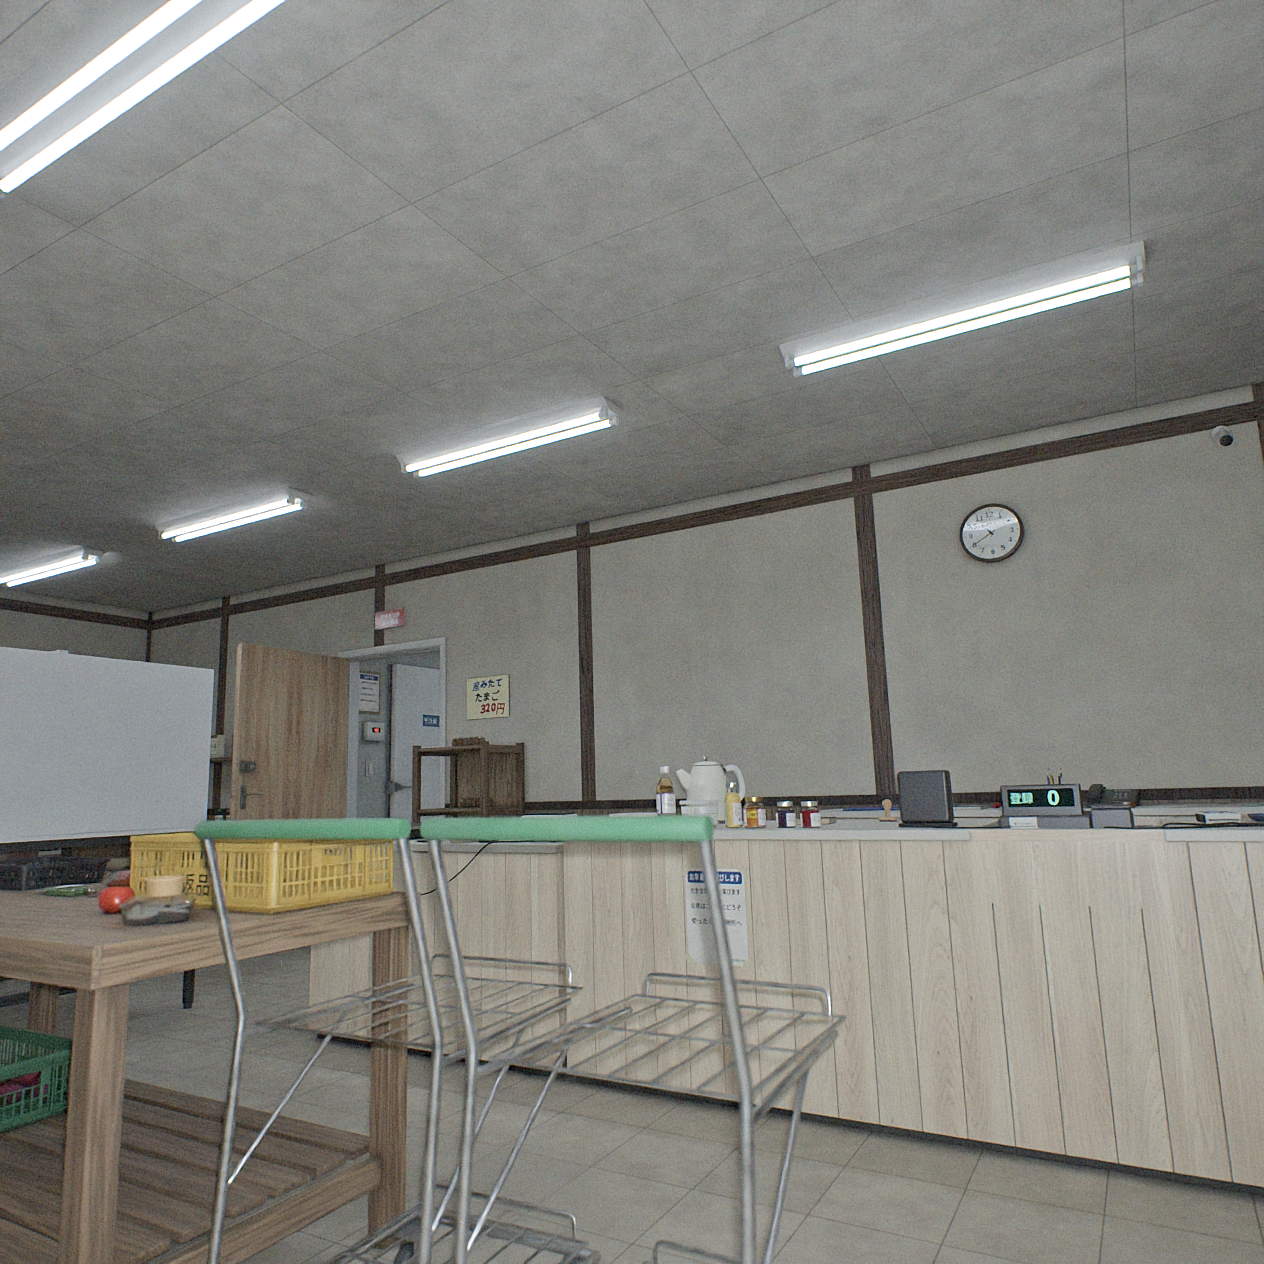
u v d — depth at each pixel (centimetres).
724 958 108.6
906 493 470.7
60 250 276.0
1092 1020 228.2
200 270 288.6
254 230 269.0
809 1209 208.7
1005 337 348.3
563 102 222.4
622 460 467.4
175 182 247.1
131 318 316.0
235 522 531.6
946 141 240.0
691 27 201.5
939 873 251.6
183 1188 182.0
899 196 262.1
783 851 275.5
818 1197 214.6
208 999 446.2
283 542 599.6
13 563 631.9
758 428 430.6
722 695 509.5
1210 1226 195.5
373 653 655.9
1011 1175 223.3
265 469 465.2
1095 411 422.2
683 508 538.9
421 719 742.8
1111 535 418.5
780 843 276.3
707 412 410.3
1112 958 227.7
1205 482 401.9
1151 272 306.0
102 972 148.2
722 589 518.4
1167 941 222.3
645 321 328.4
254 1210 216.5
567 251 284.2
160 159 238.1
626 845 303.8
